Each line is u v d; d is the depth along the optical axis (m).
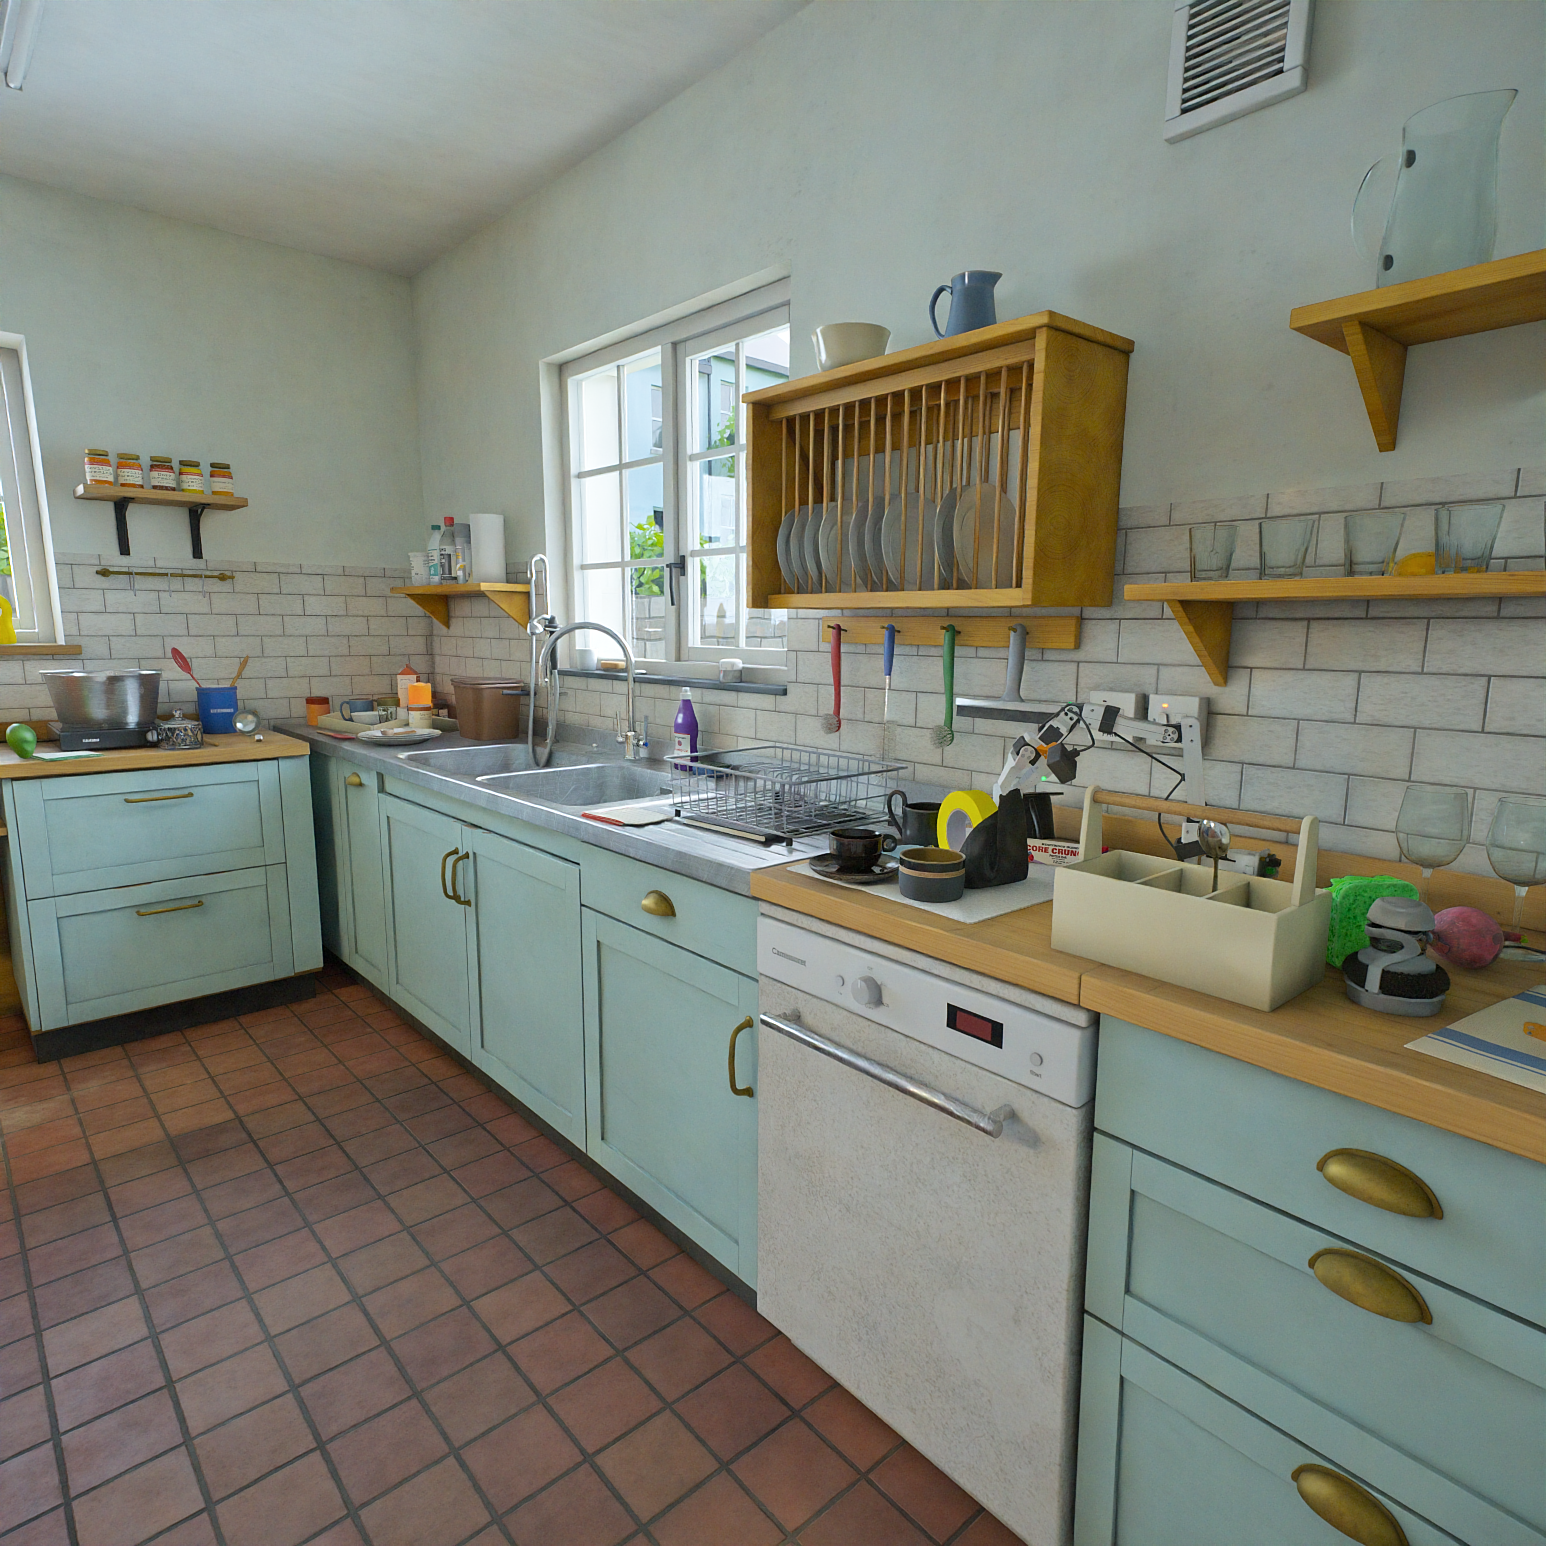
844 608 2.108
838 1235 1.516
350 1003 3.315
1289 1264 1.012
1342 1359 0.991
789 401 1.984
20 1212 2.177
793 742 2.386
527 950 2.302
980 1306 1.311
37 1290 1.930
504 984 2.419
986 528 1.760
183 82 2.459
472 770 3.075
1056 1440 1.239
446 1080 2.765
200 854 3.020
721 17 2.153
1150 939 1.107
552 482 3.195
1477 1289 0.889
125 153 2.838
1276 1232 1.018
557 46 2.266
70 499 3.183
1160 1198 1.112
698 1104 1.819
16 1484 1.513
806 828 1.867
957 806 1.529
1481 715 1.333
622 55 2.297
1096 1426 1.213
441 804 2.634
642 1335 1.793
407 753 2.937
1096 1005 1.112
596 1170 2.281
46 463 3.134
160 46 2.312
